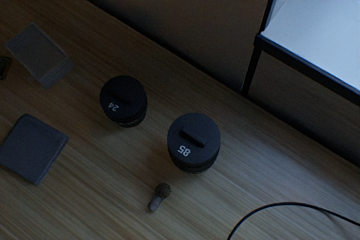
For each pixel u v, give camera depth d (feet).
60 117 2.115
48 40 2.215
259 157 2.010
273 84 1.912
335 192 1.942
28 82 2.188
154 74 2.180
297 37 1.597
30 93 2.166
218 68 2.141
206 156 1.700
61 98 2.151
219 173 1.990
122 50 2.235
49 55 2.228
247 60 1.873
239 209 1.930
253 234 1.890
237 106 2.104
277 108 2.104
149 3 2.005
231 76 2.124
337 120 1.823
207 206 1.939
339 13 1.627
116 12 2.364
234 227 1.893
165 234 1.903
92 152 2.047
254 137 2.045
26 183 2.005
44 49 2.242
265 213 1.920
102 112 2.117
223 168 1.998
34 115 2.124
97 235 1.911
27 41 2.239
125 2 2.170
